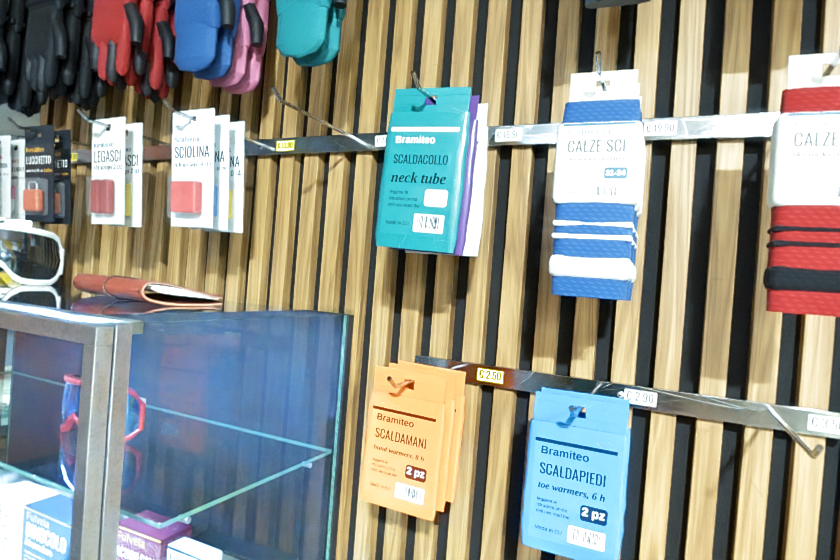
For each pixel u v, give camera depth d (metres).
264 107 1.021
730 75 0.694
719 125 0.687
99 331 0.506
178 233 1.105
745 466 0.672
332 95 0.982
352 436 0.924
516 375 0.787
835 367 0.654
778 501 0.674
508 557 0.816
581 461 0.584
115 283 0.671
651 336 0.744
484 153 0.718
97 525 0.517
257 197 1.020
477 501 0.840
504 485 0.801
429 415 0.663
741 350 0.697
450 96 0.672
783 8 0.671
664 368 0.715
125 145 0.978
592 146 0.576
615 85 0.586
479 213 0.717
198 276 1.084
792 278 0.497
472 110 0.692
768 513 0.678
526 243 0.809
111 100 1.233
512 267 0.808
